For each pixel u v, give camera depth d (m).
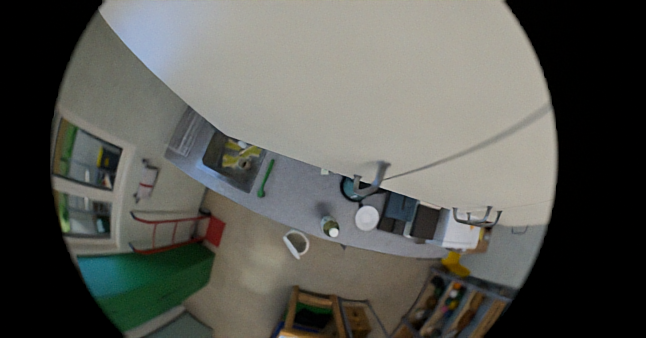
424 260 1.346
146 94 0.643
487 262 0.510
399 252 0.708
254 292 1.389
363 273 1.411
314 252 1.537
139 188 0.705
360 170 0.268
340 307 1.113
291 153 0.334
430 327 0.515
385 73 0.068
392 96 0.081
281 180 0.879
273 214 0.827
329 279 1.422
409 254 0.693
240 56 0.090
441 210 0.586
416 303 1.049
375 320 1.128
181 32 0.065
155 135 0.852
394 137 0.124
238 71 0.109
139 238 0.700
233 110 0.201
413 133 0.105
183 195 1.346
